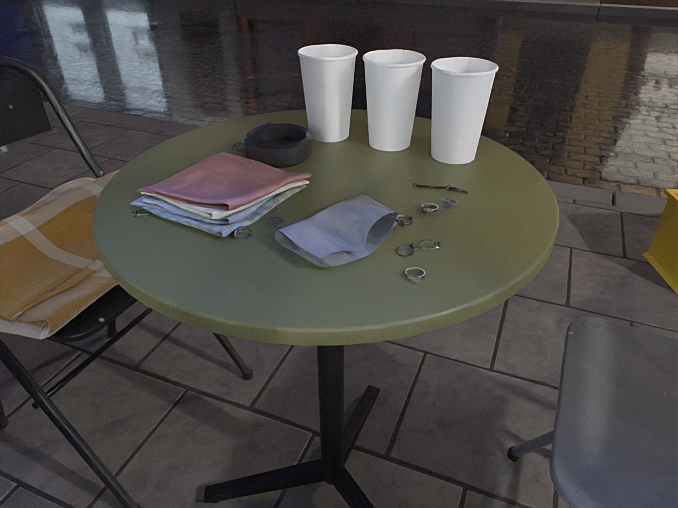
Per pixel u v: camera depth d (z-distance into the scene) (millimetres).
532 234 580
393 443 1187
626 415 695
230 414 1254
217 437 1200
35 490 1094
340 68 739
